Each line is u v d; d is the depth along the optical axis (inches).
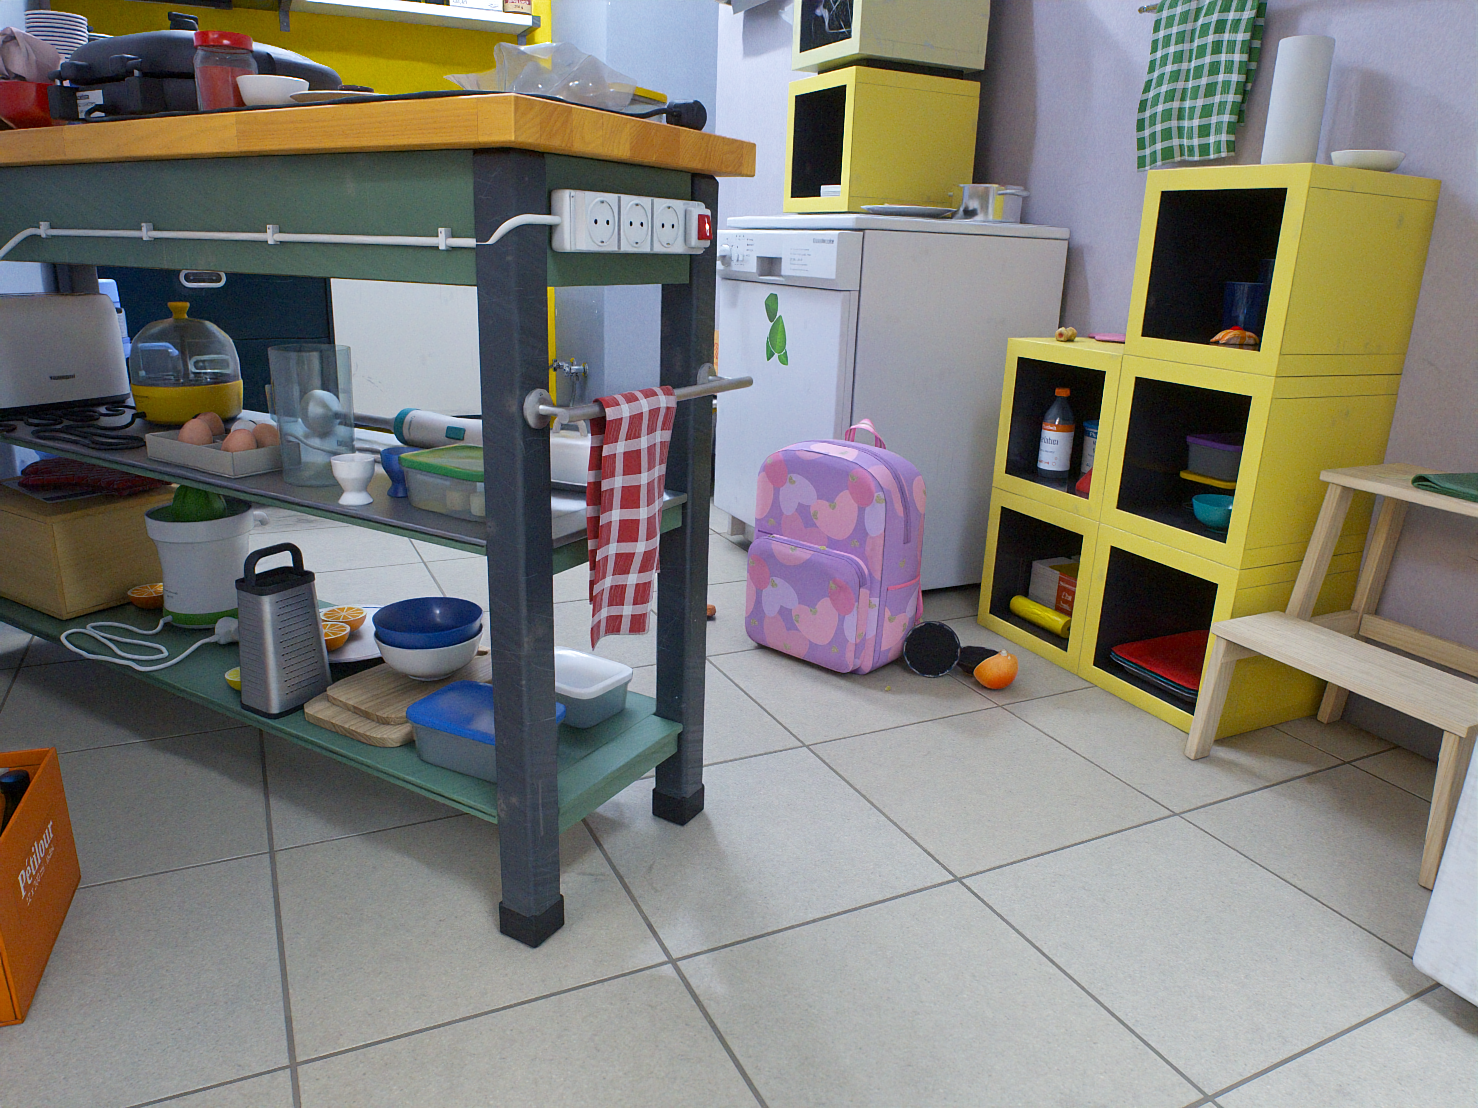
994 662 74.02
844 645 75.25
